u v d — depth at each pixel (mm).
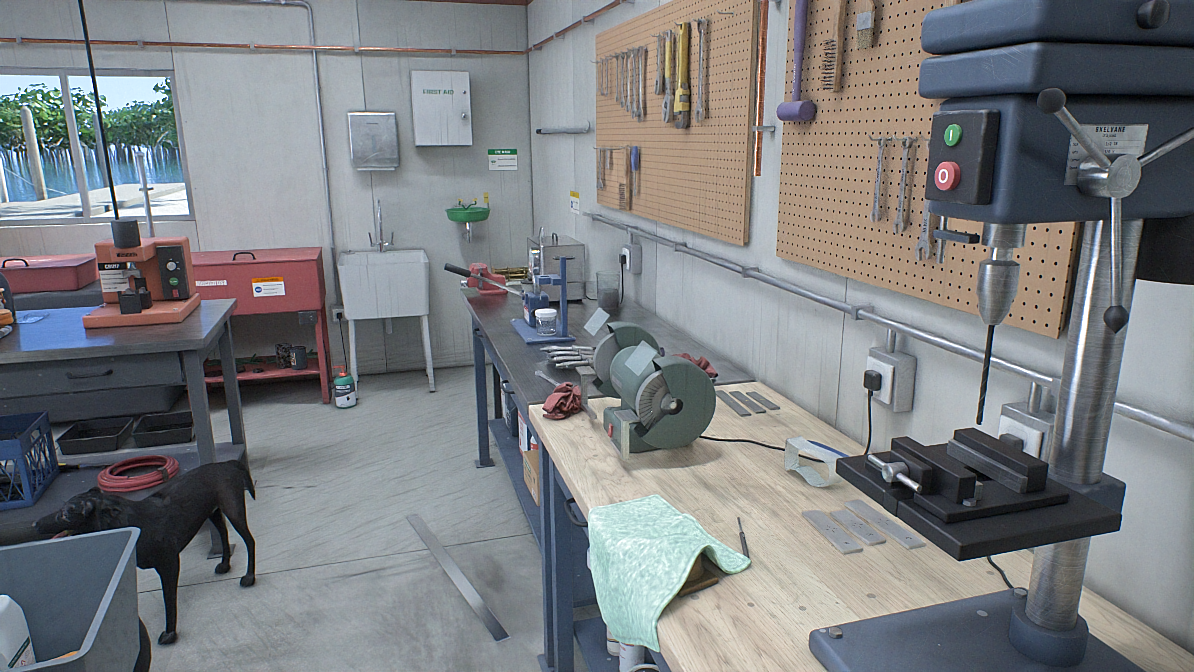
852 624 1089
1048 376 1239
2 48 4295
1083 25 712
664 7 2705
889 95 1577
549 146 4729
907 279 1568
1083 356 917
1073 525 833
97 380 2758
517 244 5408
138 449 4072
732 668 1052
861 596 1214
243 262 4402
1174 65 757
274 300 4504
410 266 4683
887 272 1628
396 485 3638
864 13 1594
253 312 4487
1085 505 872
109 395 4319
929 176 843
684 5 2537
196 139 4678
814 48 1826
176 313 3003
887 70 1577
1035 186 775
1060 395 955
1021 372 1283
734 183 2287
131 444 4138
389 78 4906
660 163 2861
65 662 1477
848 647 1040
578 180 4122
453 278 5337
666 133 2780
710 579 1242
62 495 3057
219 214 4816
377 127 4833
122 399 4344
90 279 4374
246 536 2806
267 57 4680
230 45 4566
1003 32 741
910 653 1027
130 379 2789
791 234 1994
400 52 4887
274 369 4730
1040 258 1248
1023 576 1267
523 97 5174
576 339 2748
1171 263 893
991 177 781
